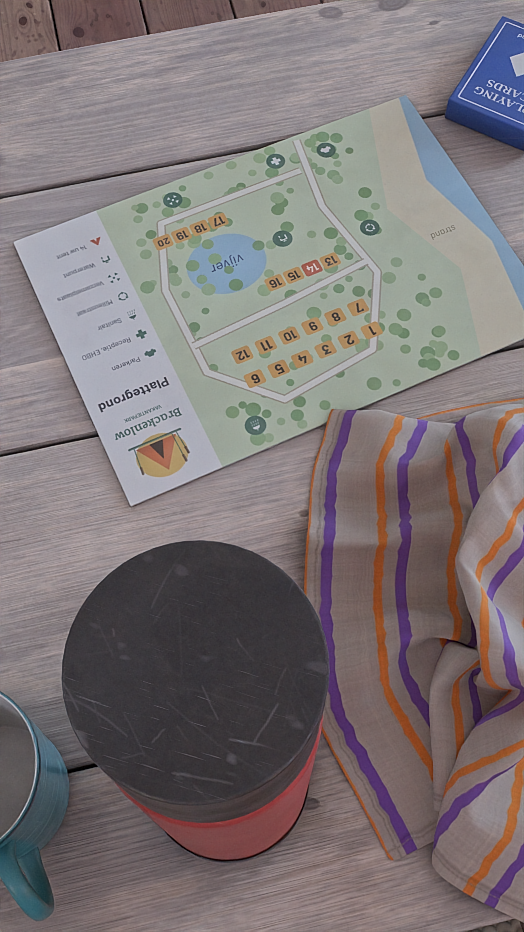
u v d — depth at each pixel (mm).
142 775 297
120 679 308
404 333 660
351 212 698
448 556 595
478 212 697
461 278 676
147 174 718
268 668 309
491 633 527
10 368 658
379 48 762
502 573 559
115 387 647
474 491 599
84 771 558
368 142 722
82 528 613
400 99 738
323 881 533
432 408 641
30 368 657
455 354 653
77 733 302
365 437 621
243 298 672
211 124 735
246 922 526
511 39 738
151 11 1388
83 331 664
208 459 627
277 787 323
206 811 310
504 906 523
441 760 544
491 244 686
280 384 646
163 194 707
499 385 647
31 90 751
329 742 560
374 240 689
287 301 671
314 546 589
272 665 309
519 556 559
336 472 618
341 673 564
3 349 663
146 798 299
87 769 559
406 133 725
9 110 743
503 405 616
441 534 589
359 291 673
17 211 707
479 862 519
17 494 622
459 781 525
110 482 624
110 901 531
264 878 534
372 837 541
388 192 705
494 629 528
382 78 750
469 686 566
